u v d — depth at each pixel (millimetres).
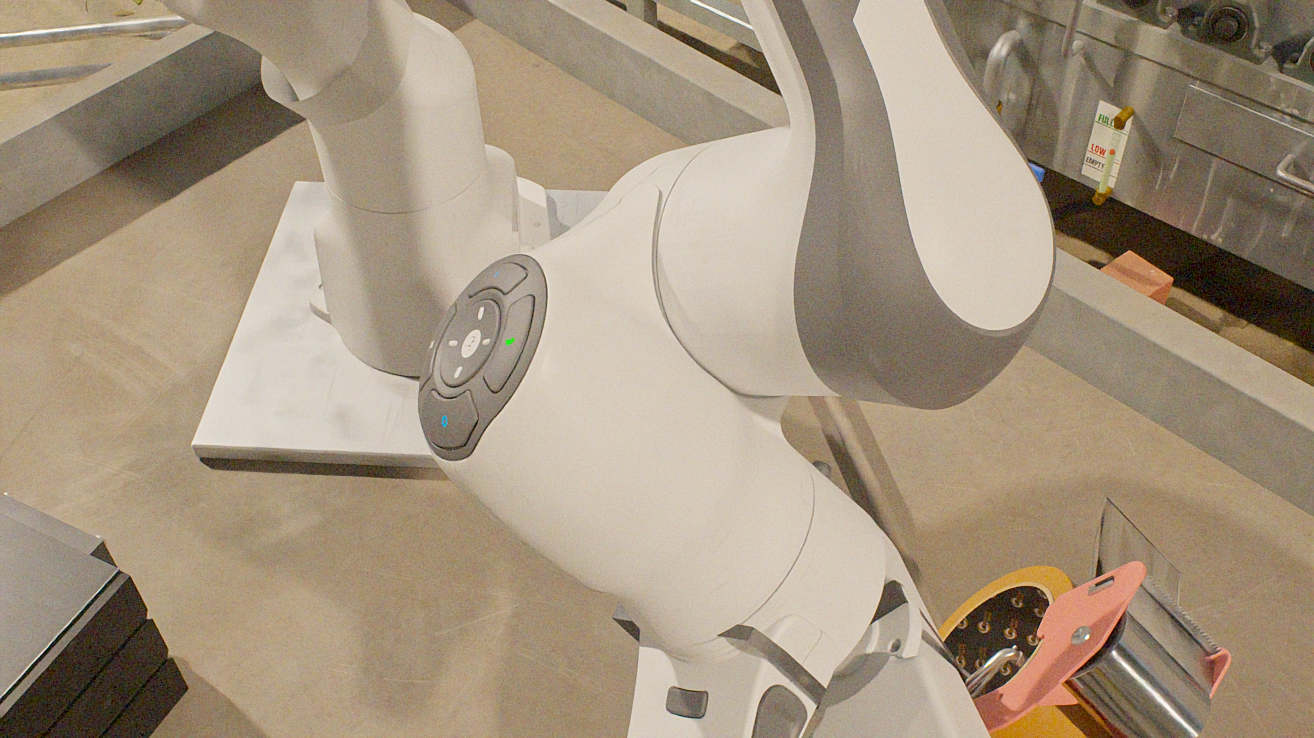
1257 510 928
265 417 979
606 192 1140
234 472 965
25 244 1131
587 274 462
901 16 425
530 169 1186
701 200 473
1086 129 1919
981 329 425
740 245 451
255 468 967
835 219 415
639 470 448
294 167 1193
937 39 435
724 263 458
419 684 849
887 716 515
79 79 2057
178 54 1196
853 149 414
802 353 449
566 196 1138
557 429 435
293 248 1100
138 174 1190
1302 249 1796
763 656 486
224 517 938
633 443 445
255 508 943
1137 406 985
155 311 1075
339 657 862
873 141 414
